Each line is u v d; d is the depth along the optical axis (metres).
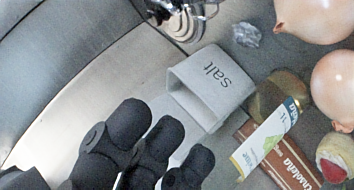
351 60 0.130
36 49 0.285
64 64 0.341
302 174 0.387
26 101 0.325
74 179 0.058
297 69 0.237
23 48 0.265
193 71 0.300
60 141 0.370
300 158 0.386
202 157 0.095
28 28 0.248
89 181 0.060
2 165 0.343
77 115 0.375
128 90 0.392
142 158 0.082
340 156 0.248
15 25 0.225
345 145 0.246
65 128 0.371
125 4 0.342
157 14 0.273
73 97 0.371
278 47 0.229
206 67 0.304
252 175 0.444
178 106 0.392
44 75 0.325
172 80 0.348
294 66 0.237
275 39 0.220
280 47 0.226
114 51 0.382
